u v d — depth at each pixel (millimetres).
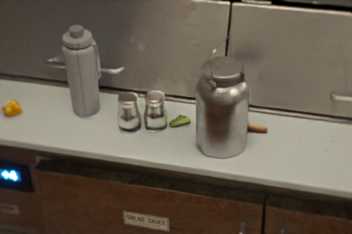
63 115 1659
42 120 1644
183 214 1640
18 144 1585
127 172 1668
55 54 1754
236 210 1585
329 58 1585
